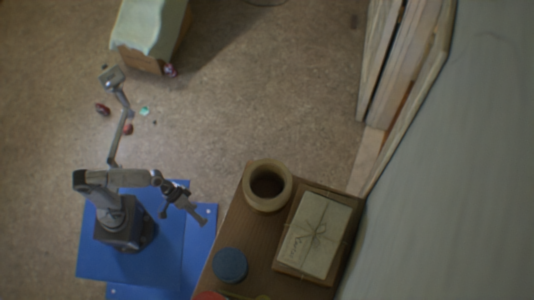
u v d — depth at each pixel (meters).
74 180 1.359
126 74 2.965
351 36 3.047
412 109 0.645
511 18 0.280
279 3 3.162
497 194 0.225
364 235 0.830
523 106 0.221
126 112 1.870
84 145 2.776
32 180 2.691
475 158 0.289
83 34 3.111
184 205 1.520
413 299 0.323
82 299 2.413
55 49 3.072
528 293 0.150
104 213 1.684
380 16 2.272
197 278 2.452
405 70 2.158
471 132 0.319
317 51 3.001
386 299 0.418
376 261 0.575
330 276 0.932
